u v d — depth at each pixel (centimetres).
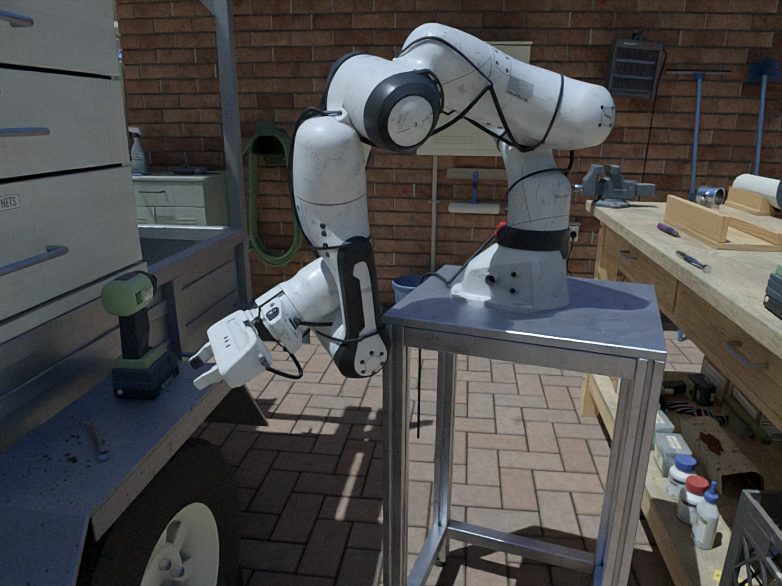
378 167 339.8
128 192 115.3
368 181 343.0
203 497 114.3
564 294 103.2
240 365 83.1
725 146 313.3
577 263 342.4
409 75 73.7
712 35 297.3
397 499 108.2
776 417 91.7
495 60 82.4
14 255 86.0
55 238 94.8
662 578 149.8
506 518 173.5
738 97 305.6
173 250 183.6
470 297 105.1
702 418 173.3
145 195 321.1
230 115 166.3
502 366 282.1
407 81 72.7
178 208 321.2
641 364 84.7
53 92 92.5
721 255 128.9
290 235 358.8
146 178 317.4
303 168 79.8
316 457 204.5
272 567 153.2
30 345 90.1
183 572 112.5
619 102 312.7
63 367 101.1
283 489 186.4
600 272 215.6
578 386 261.6
